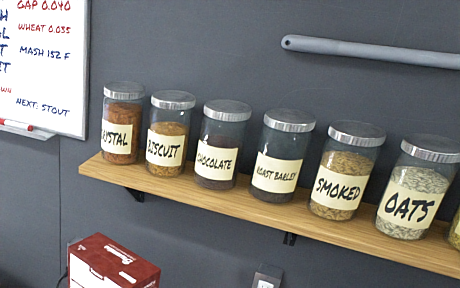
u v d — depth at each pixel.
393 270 0.995
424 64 0.785
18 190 1.478
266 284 1.113
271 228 1.096
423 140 0.788
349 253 1.028
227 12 0.938
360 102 0.889
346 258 1.036
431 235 0.859
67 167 1.333
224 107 0.922
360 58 0.857
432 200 0.783
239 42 0.952
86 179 1.317
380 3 0.806
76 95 1.195
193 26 0.984
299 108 0.949
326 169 0.855
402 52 0.792
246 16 0.924
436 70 0.807
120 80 1.127
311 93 0.925
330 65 0.887
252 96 0.986
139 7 1.025
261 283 1.119
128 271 1.004
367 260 1.014
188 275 1.283
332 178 0.850
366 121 0.897
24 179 1.443
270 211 0.926
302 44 0.864
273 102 0.970
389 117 0.875
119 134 1.046
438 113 0.833
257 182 0.935
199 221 1.189
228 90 1.006
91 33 1.111
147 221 1.273
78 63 1.151
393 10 0.801
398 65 0.832
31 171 1.413
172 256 1.282
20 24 1.187
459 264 0.783
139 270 1.007
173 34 1.013
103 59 1.125
